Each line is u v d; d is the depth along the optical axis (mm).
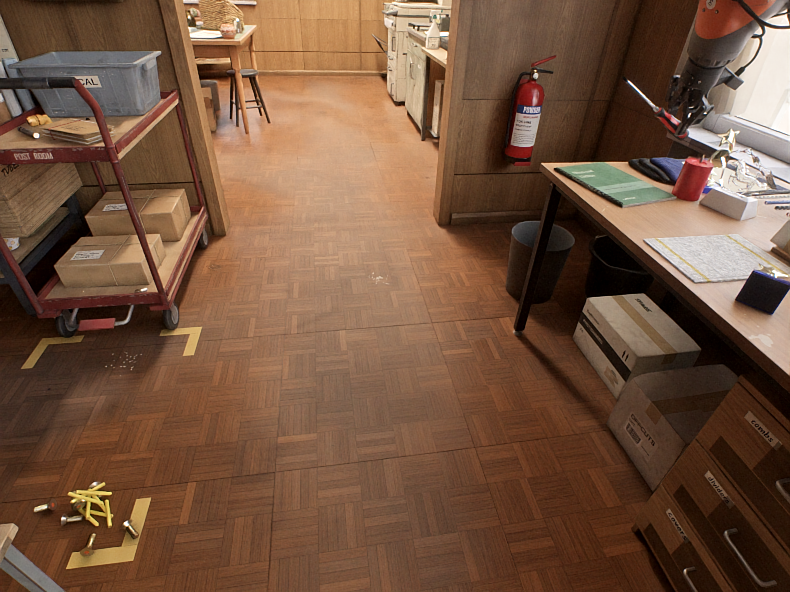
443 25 3740
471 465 1332
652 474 1272
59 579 1035
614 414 1425
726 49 832
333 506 1214
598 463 1351
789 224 991
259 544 1124
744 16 771
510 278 2009
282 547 1120
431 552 1124
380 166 3374
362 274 2156
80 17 1749
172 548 1106
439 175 2494
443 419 1468
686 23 1806
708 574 911
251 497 1225
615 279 1840
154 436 1371
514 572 1091
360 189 3000
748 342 748
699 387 1308
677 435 1167
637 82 2122
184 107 2005
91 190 2170
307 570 1079
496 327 1865
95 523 1138
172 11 1781
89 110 1617
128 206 1394
